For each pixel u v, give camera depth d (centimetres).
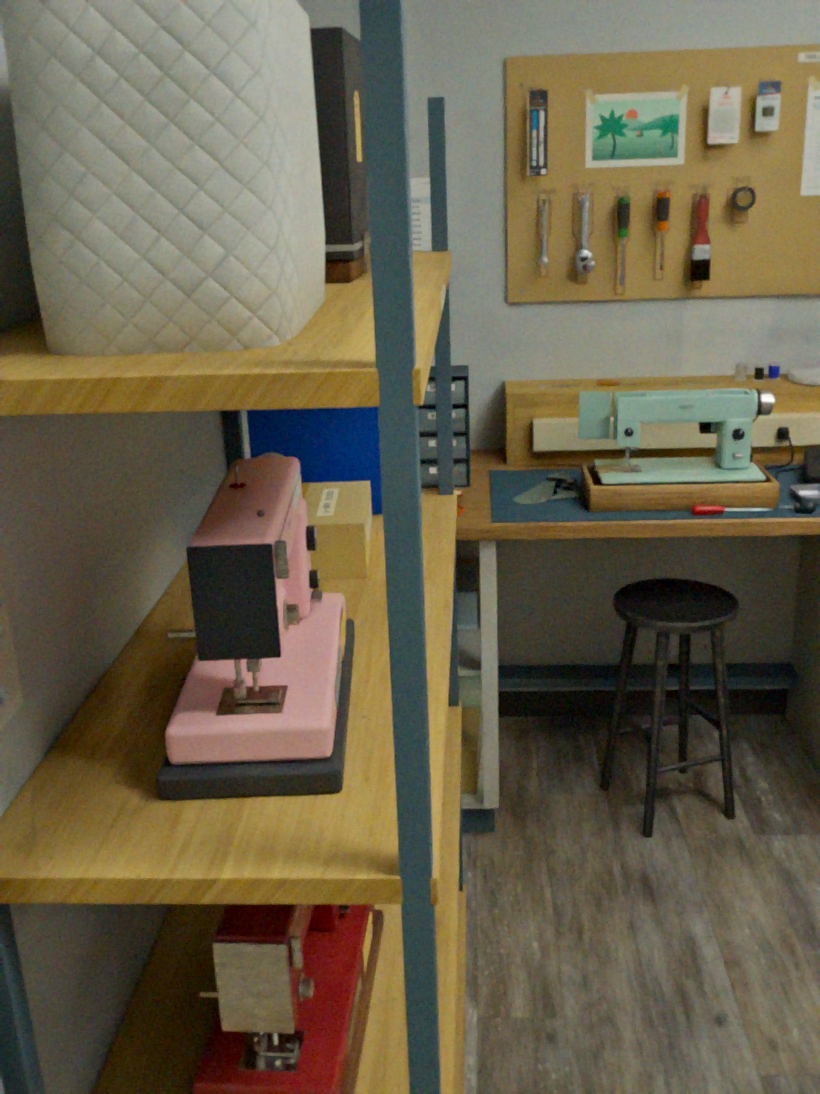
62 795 113.2
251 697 115.0
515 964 239.7
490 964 239.9
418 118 290.4
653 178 290.9
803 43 279.9
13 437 114.8
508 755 324.7
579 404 265.0
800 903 255.8
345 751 117.9
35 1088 109.9
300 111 107.8
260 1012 122.5
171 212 90.0
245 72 87.7
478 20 281.8
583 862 273.8
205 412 196.4
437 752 118.8
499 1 280.1
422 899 98.7
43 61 86.4
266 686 118.5
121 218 90.2
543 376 311.5
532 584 330.2
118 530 147.9
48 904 122.0
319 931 149.9
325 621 135.3
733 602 275.1
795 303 301.3
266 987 121.2
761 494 253.3
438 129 190.2
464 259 301.8
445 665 139.6
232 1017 123.0
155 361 89.9
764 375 306.1
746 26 279.2
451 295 305.2
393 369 82.9
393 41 75.4
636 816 292.2
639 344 307.1
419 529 87.1
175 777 110.5
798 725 327.0
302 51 110.4
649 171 290.4
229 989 121.7
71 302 92.6
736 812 292.3
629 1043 217.0
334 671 122.7
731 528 248.6
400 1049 139.1
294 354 90.8
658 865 271.5
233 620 107.8
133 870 100.5
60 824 108.1
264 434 198.4
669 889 262.4
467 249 300.9
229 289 92.1
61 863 101.9
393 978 151.4
